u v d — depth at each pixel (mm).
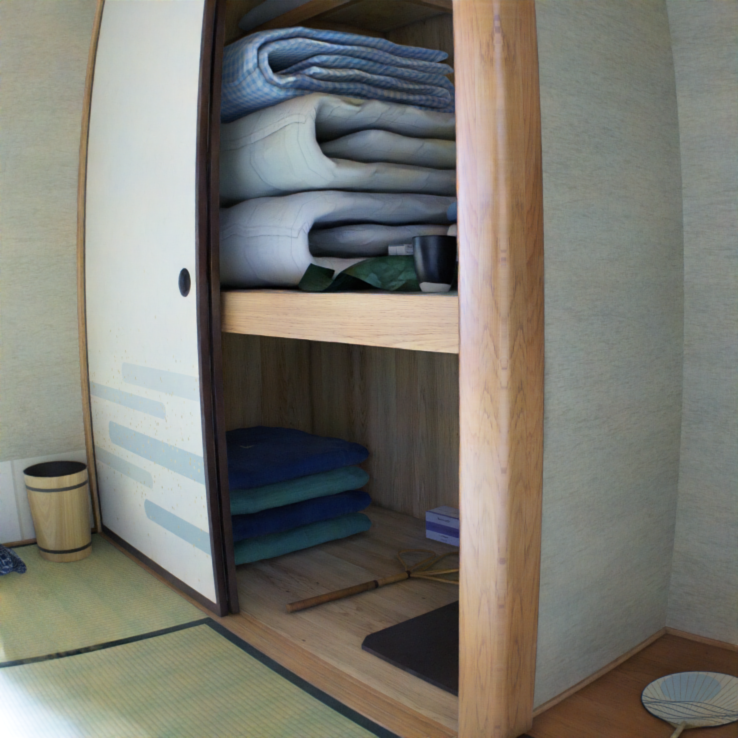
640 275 1375
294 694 1524
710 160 1408
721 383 1449
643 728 1204
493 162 1076
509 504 1136
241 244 1957
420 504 2680
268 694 1518
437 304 1313
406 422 2691
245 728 1377
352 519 2469
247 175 1960
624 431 1379
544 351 1163
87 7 2249
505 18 1047
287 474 2275
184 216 1801
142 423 2095
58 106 2261
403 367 2675
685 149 1445
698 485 1505
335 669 1630
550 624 1287
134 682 1516
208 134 1755
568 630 1327
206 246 1769
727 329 1428
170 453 1974
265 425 2955
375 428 2815
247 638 1768
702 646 1489
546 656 1291
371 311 1438
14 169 2188
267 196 2075
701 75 1388
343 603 1986
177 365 1889
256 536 2230
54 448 2394
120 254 2121
